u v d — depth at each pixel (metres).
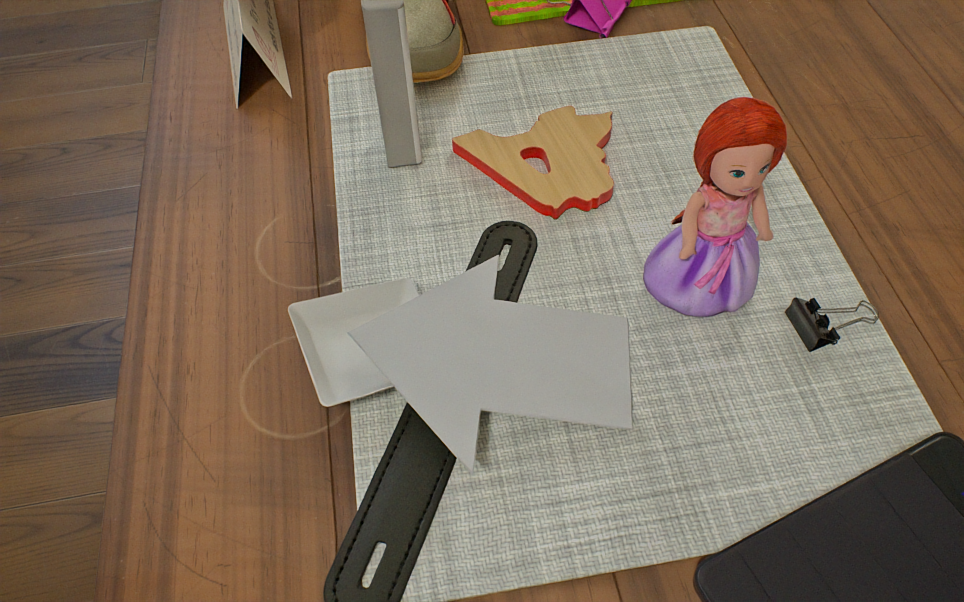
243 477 0.367
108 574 0.341
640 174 0.477
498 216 0.459
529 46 0.560
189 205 0.473
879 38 0.557
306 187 0.480
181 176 0.488
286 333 0.416
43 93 1.737
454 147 0.487
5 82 1.763
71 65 1.795
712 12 0.580
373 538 0.342
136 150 1.620
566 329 0.403
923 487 0.342
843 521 0.334
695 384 0.389
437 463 0.363
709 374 0.393
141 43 1.840
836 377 0.390
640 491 0.357
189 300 0.430
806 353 0.399
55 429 1.238
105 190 1.553
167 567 0.343
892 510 0.336
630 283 0.428
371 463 0.368
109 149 1.624
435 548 0.343
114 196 1.542
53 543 1.128
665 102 0.517
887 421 0.375
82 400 1.268
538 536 0.345
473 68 0.542
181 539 0.350
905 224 0.452
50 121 1.680
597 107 0.515
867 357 0.397
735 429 0.374
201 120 0.519
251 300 0.429
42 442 1.225
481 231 0.452
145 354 0.409
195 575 0.340
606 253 0.441
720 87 0.525
